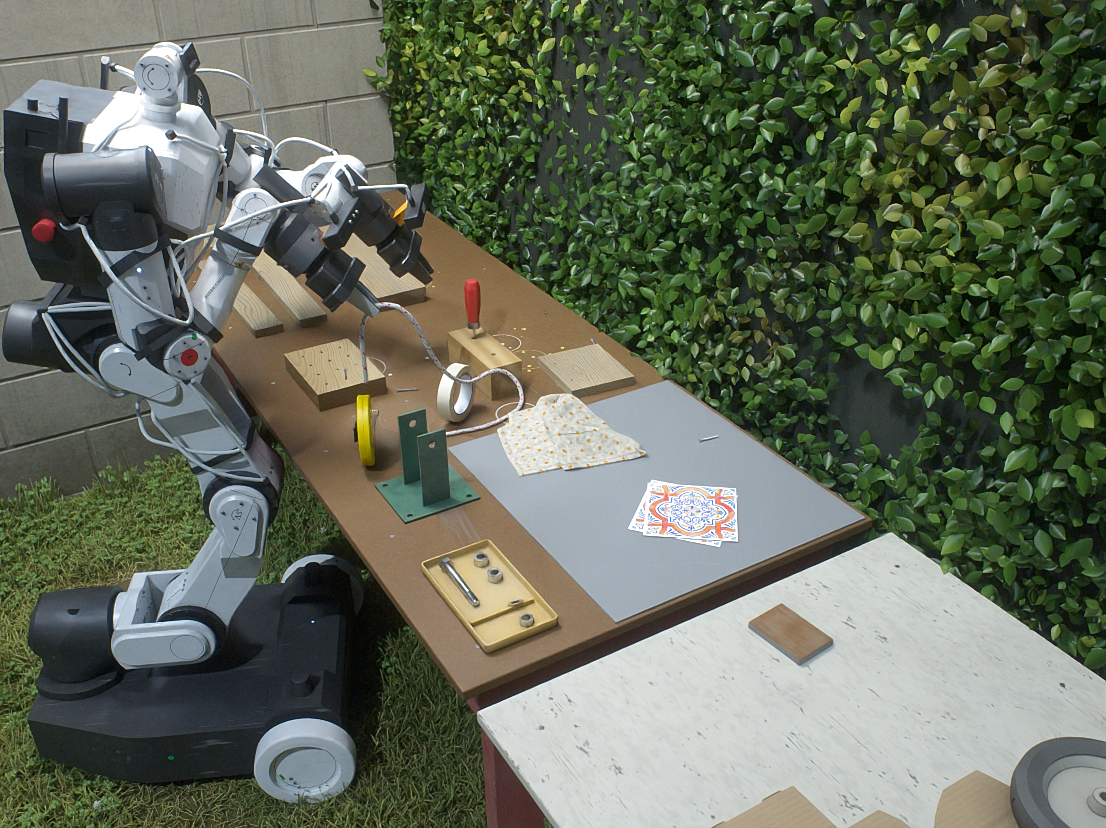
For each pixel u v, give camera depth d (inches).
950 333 63.20
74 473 123.13
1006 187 56.13
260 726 85.15
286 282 102.16
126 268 63.08
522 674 59.31
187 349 66.65
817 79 67.12
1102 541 59.62
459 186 115.27
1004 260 55.86
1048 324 54.87
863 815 50.53
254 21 111.85
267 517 81.73
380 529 69.87
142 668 90.72
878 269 67.06
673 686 57.76
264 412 82.77
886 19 62.83
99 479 125.19
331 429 80.59
